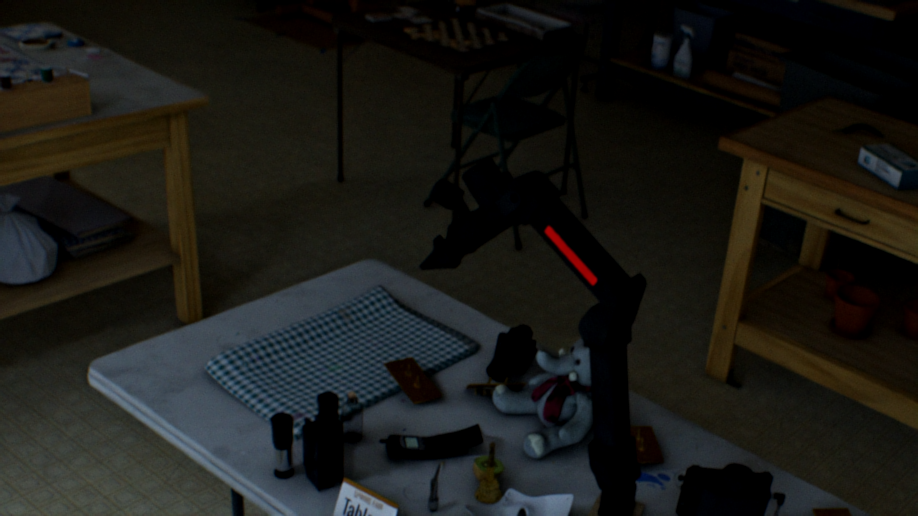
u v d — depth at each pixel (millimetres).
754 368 3994
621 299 1801
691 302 4371
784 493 2157
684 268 4621
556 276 4426
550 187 1867
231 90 5792
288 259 4288
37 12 6525
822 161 3408
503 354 2380
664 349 4035
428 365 2377
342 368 2333
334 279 2677
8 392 3363
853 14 5253
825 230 4086
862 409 3842
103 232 3599
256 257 4272
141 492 3048
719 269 4651
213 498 3061
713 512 1941
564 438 2144
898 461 3598
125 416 3329
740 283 3699
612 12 6095
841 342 3713
